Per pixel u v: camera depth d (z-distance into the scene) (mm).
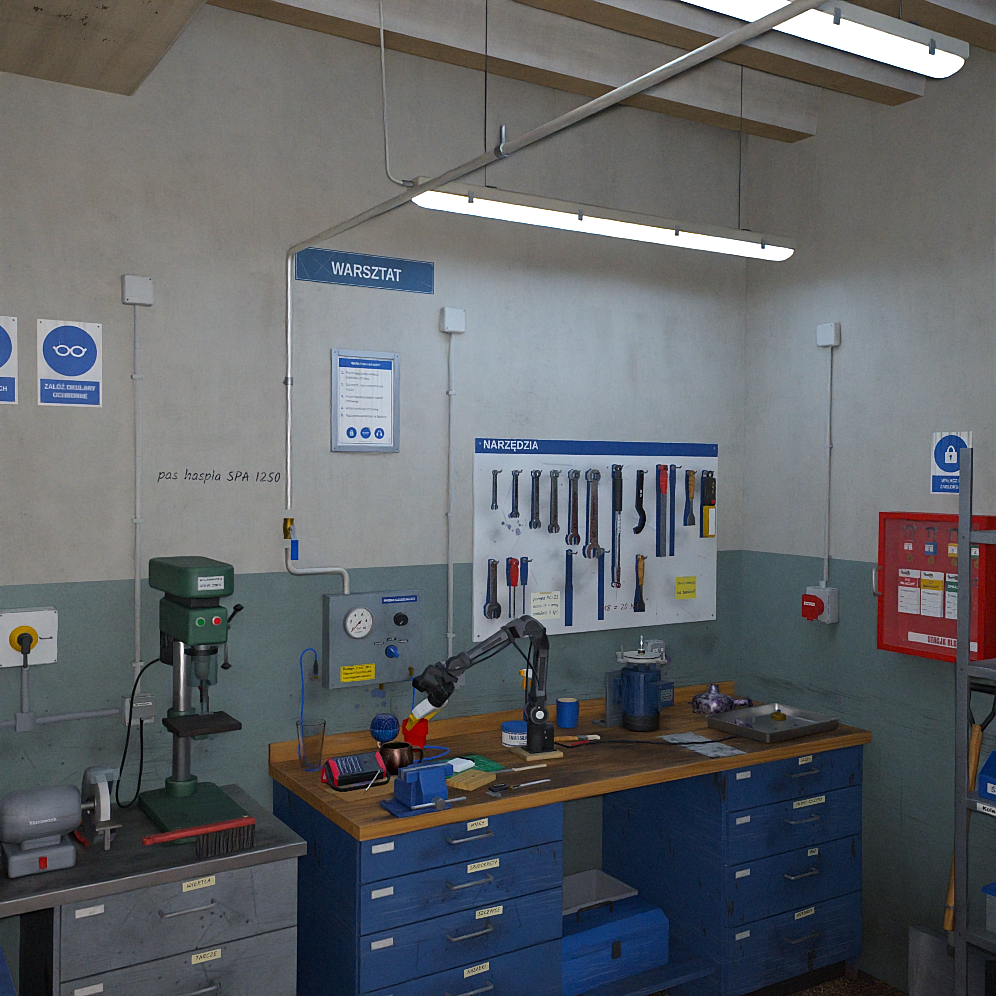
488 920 2988
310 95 3360
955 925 3077
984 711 3479
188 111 3161
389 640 3482
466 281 3674
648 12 3021
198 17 3172
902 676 3742
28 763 2974
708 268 4262
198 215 3183
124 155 3069
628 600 4071
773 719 3942
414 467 3585
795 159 4145
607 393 4010
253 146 3267
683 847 3640
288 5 2957
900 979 3768
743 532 4392
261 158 3281
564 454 3896
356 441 3465
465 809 2911
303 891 3115
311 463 3390
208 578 2820
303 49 3345
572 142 3896
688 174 4194
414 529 3590
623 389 4050
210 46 3192
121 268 3071
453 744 3559
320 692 3425
